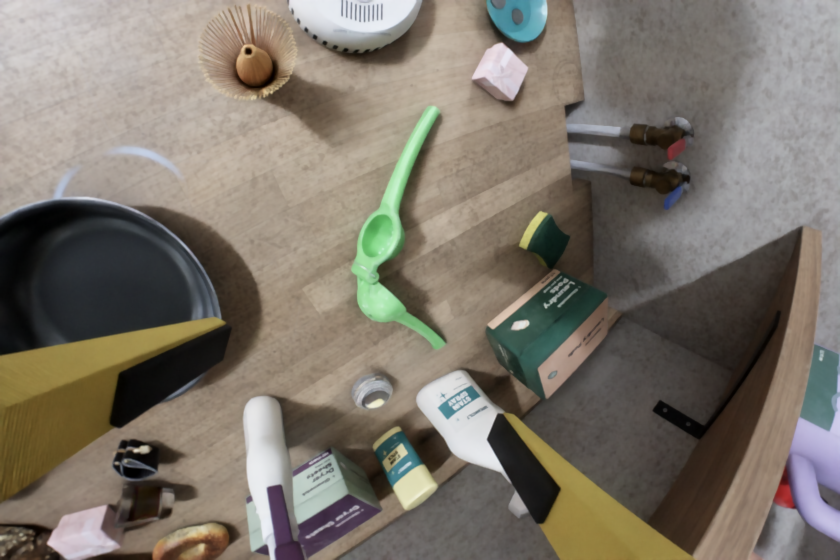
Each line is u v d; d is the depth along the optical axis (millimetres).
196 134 178
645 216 511
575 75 457
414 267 370
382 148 299
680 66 341
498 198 429
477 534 342
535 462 52
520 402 530
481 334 493
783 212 316
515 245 482
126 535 157
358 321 337
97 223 132
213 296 191
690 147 388
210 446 230
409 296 377
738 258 398
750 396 207
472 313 464
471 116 358
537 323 468
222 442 240
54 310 115
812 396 195
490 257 453
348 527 305
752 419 159
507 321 486
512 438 62
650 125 422
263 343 262
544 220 476
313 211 270
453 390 430
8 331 86
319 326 304
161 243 172
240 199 219
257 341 257
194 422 216
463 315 452
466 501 391
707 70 317
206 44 160
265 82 177
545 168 475
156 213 169
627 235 564
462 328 459
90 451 138
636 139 403
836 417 170
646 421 455
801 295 214
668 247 499
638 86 405
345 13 198
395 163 314
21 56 75
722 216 394
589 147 537
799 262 248
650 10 329
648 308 603
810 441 176
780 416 140
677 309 540
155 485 184
